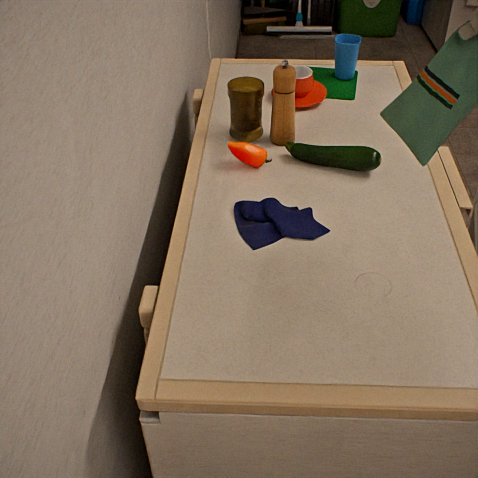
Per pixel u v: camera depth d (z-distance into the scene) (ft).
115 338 3.198
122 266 3.313
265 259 3.268
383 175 3.902
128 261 3.449
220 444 2.789
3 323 1.851
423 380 2.648
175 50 4.892
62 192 2.343
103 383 2.986
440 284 3.117
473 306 2.995
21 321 1.985
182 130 5.360
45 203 2.171
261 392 2.597
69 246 2.438
